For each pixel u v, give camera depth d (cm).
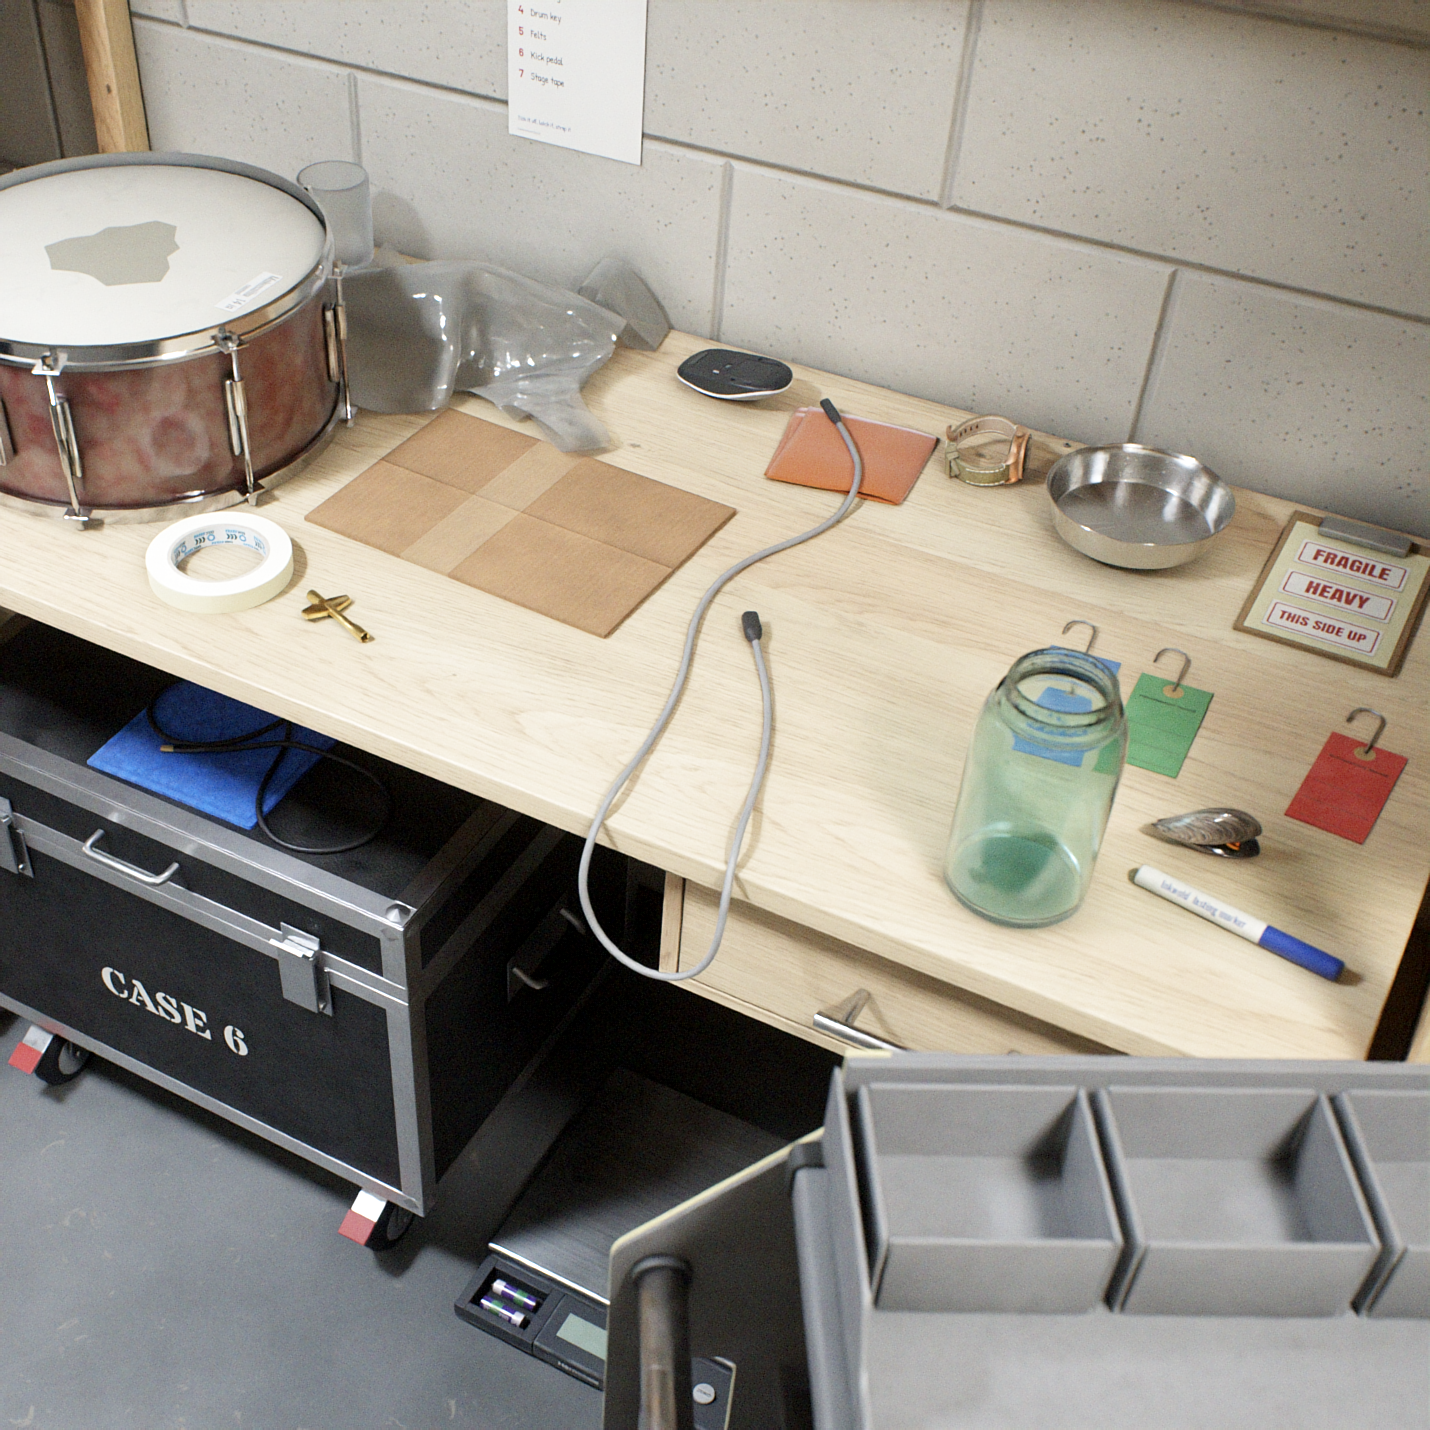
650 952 235.5
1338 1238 86.2
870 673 141.7
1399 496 153.5
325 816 171.8
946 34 149.4
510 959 186.2
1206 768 133.8
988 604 147.9
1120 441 163.3
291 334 154.1
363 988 170.4
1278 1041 115.5
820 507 157.7
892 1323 86.3
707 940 135.5
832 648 143.9
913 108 154.5
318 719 139.5
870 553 152.9
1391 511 154.6
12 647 190.1
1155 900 124.3
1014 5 145.3
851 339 170.8
